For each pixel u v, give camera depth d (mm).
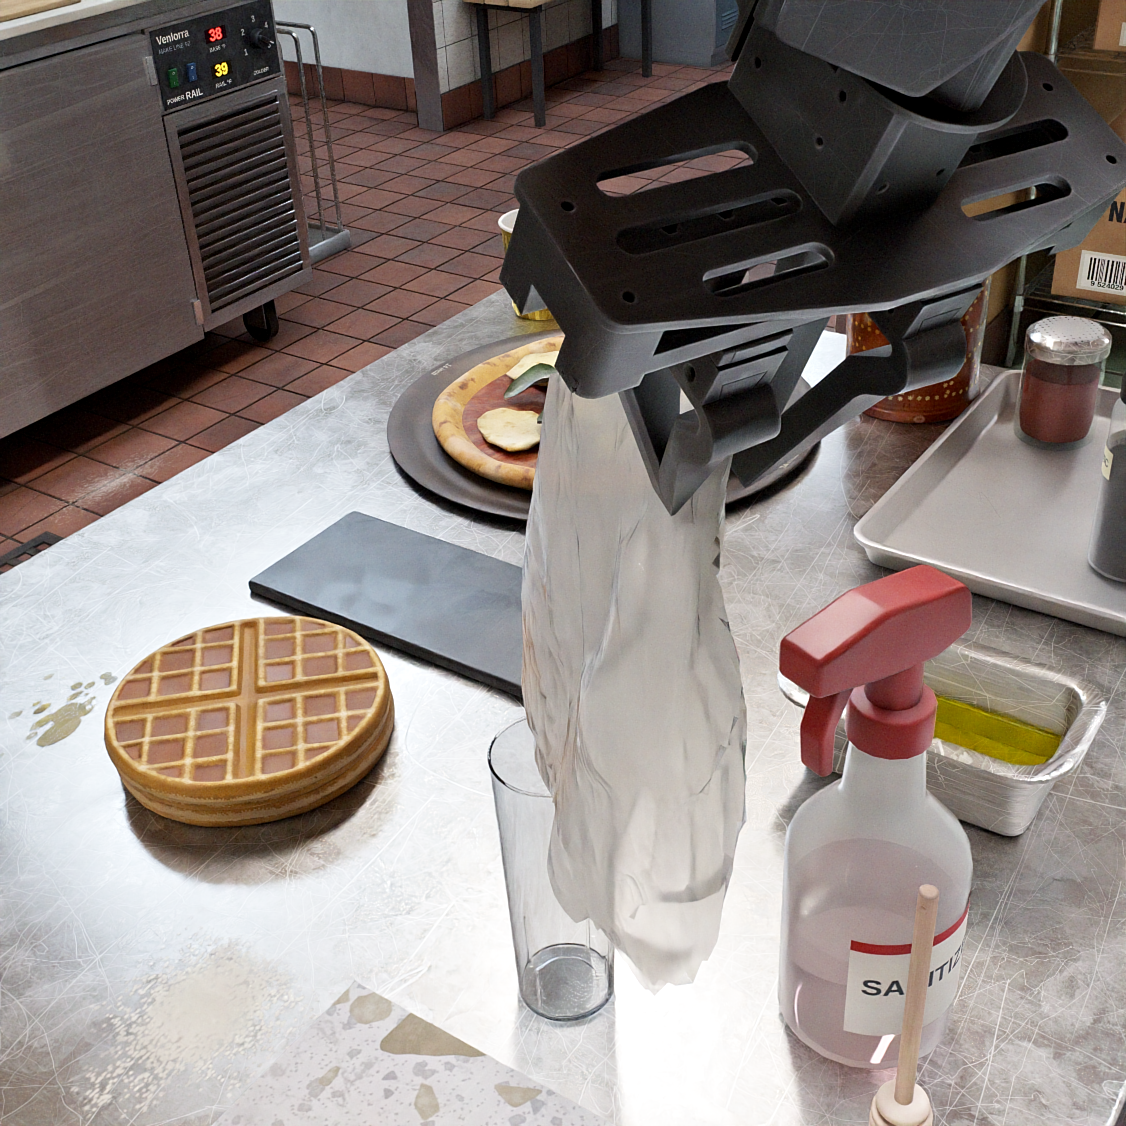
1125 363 3386
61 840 855
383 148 5117
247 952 773
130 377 3592
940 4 246
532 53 5111
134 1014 742
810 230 300
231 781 832
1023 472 1160
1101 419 1228
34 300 2965
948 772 808
